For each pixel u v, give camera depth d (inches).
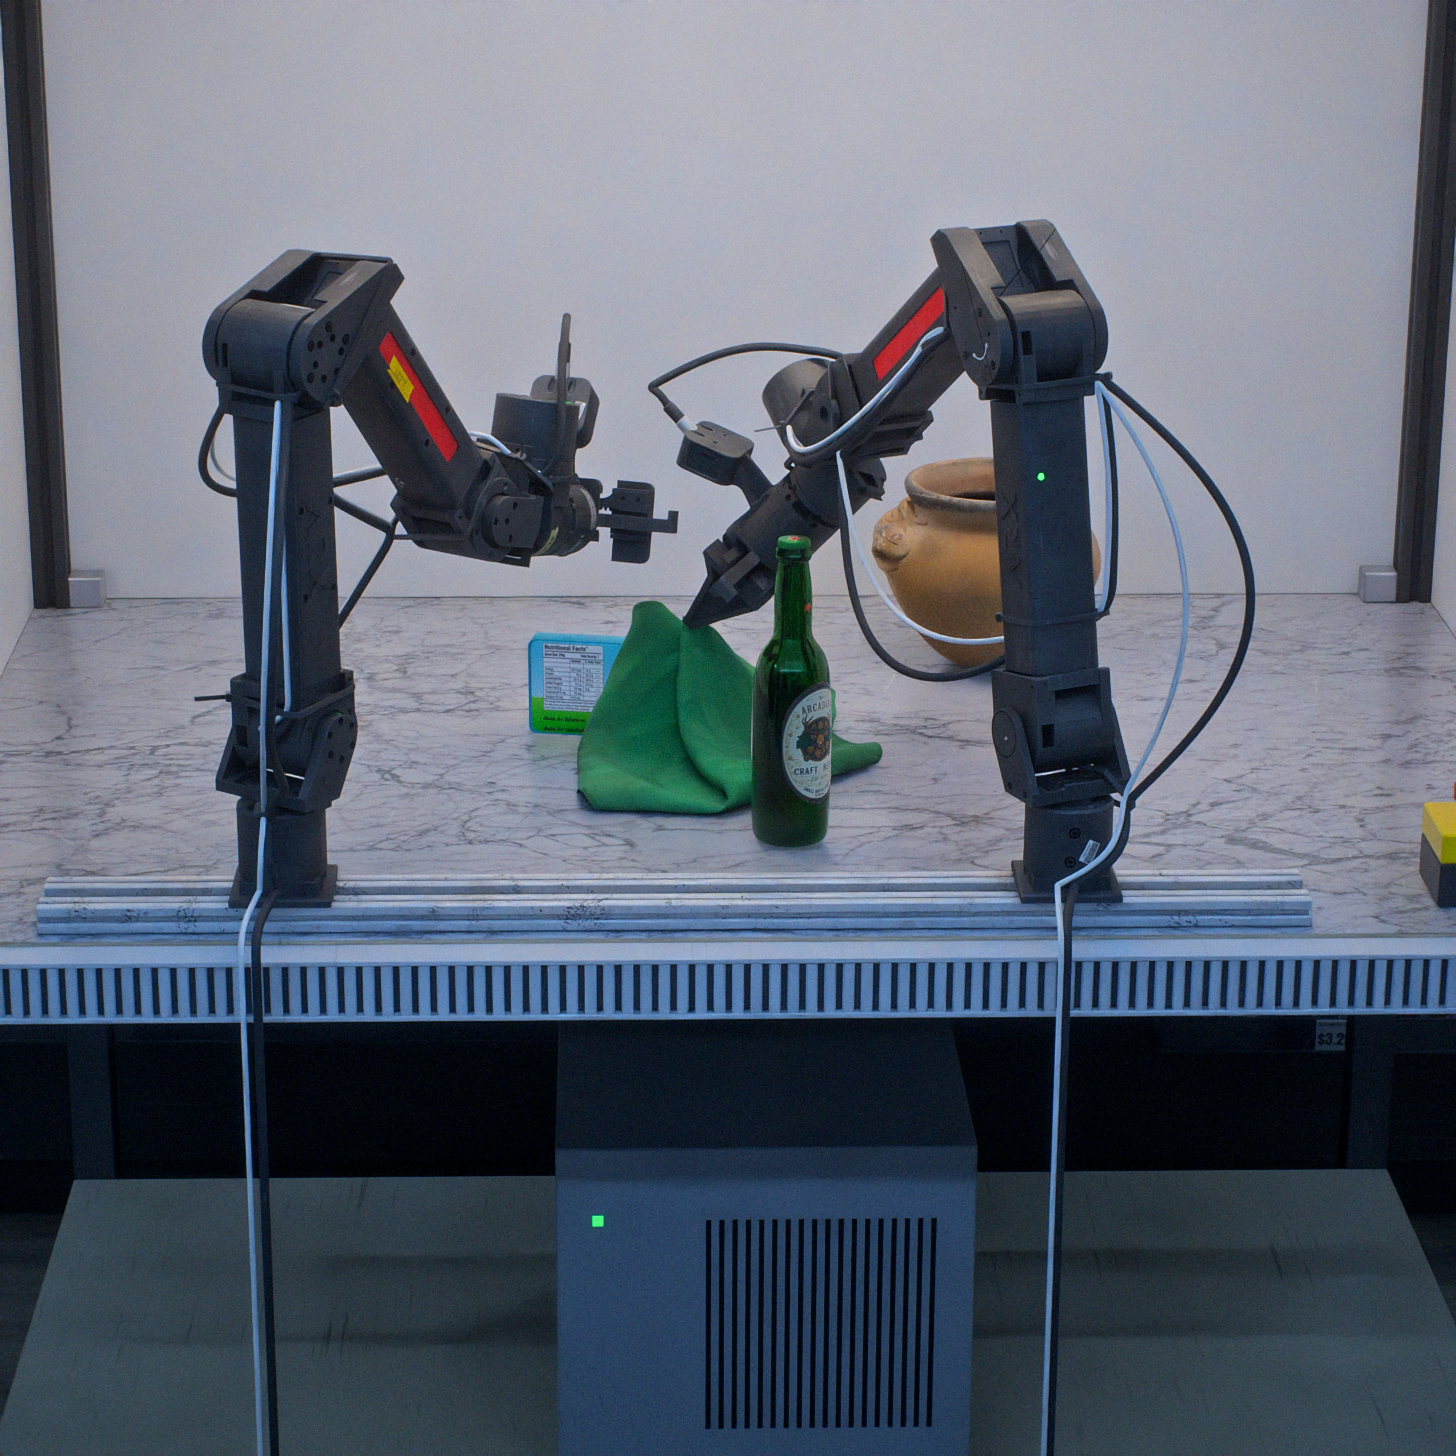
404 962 101.90
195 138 127.57
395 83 127.17
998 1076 151.93
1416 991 103.02
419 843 109.96
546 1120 152.39
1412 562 132.55
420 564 132.54
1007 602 103.35
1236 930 103.87
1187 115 128.24
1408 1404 122.34
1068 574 102.46
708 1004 102.70
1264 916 104.01
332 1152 152.77
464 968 102.04
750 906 103.47
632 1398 115.58
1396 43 127.66
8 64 125.44
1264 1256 132.18
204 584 132.56
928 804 113.24
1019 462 101.72
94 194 128.09
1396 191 129.27
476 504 106.44
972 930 103.79
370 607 131.79
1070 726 102.86
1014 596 102.96
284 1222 134.36
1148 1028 149.68
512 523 107.49
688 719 115.99
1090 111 128.11
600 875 105.34
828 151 128.30
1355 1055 137.43
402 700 122.24
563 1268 114.11
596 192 128.53
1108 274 129.92
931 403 109.18
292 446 98.61
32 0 124.80
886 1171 113.38
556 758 117.00
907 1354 115.36
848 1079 117.73
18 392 128.33
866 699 122.52
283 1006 102.38
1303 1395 122.87
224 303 100.12
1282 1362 124.96
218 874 107.55
